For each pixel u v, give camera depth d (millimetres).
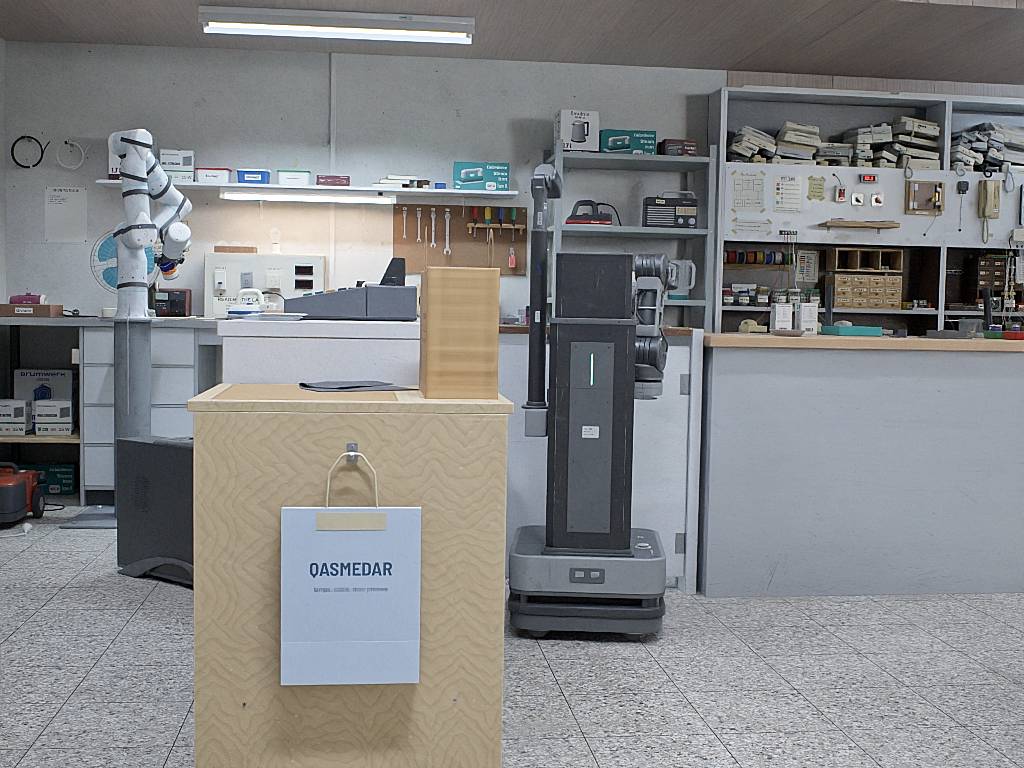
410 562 1909
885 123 6363
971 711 2887
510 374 3940
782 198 6284
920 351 4050
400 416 1925
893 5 5025
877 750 2618
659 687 3041
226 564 1908
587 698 2944
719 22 5396
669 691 3010
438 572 1950
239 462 1900
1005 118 6653
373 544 1900
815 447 4028
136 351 5159
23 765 2436
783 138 6279
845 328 4439
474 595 1959
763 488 4016
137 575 4129
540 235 3523
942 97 6352
